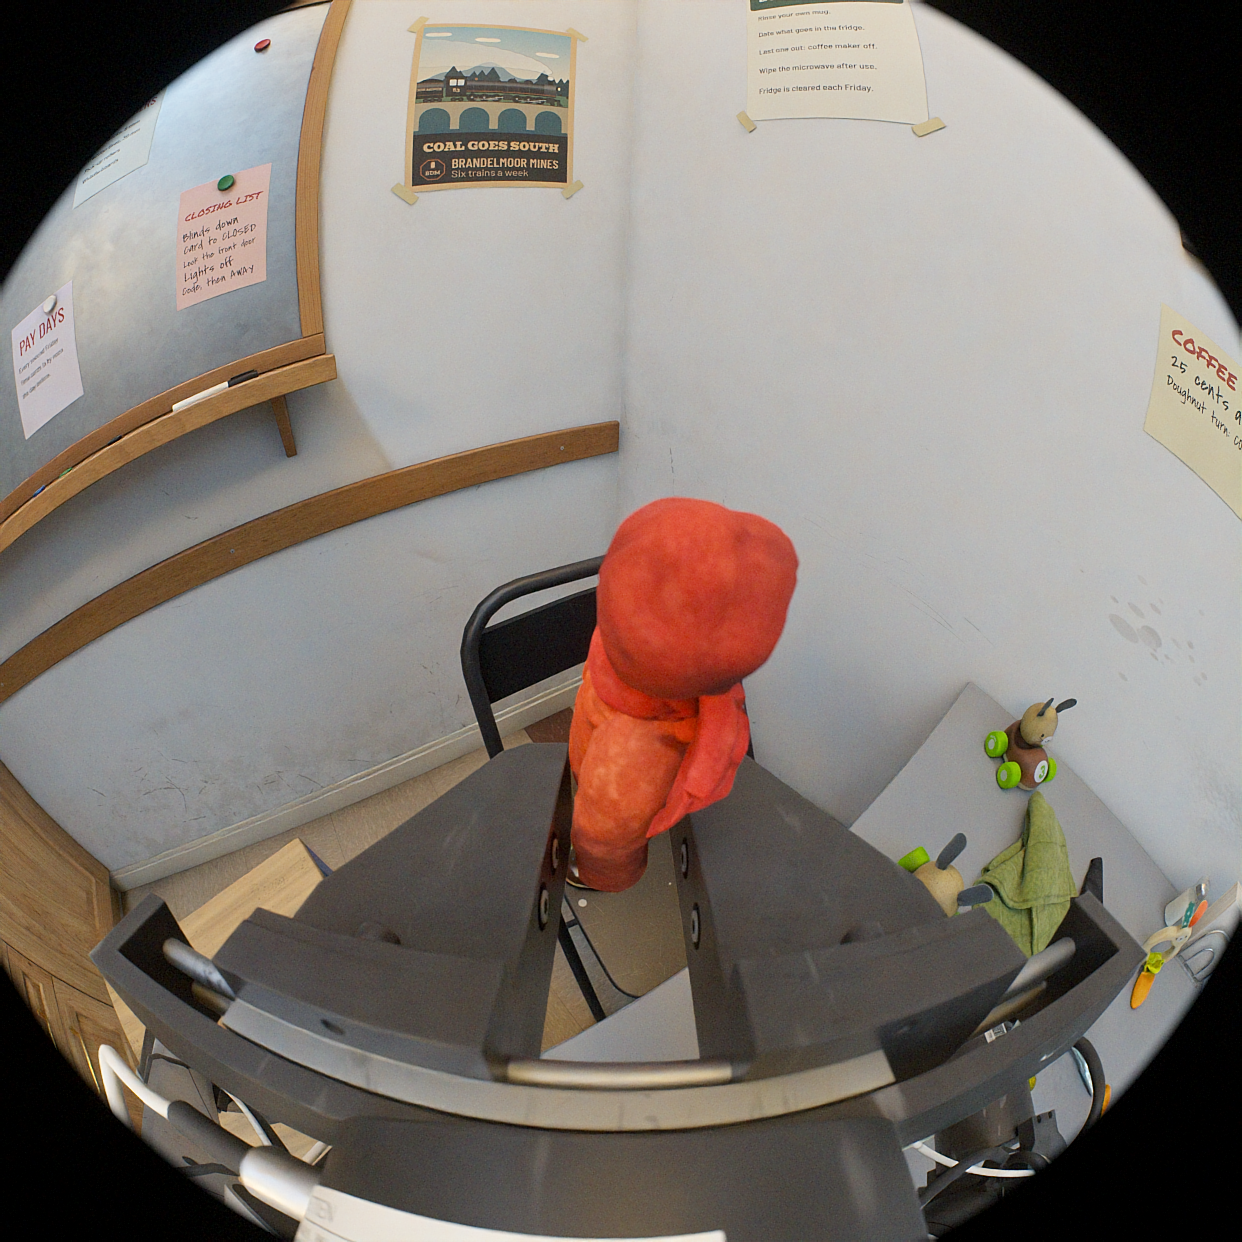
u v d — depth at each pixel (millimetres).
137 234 228
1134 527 271
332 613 846
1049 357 293
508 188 559
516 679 640
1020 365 330
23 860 292
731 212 536
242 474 601
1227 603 159
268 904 325
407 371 683
